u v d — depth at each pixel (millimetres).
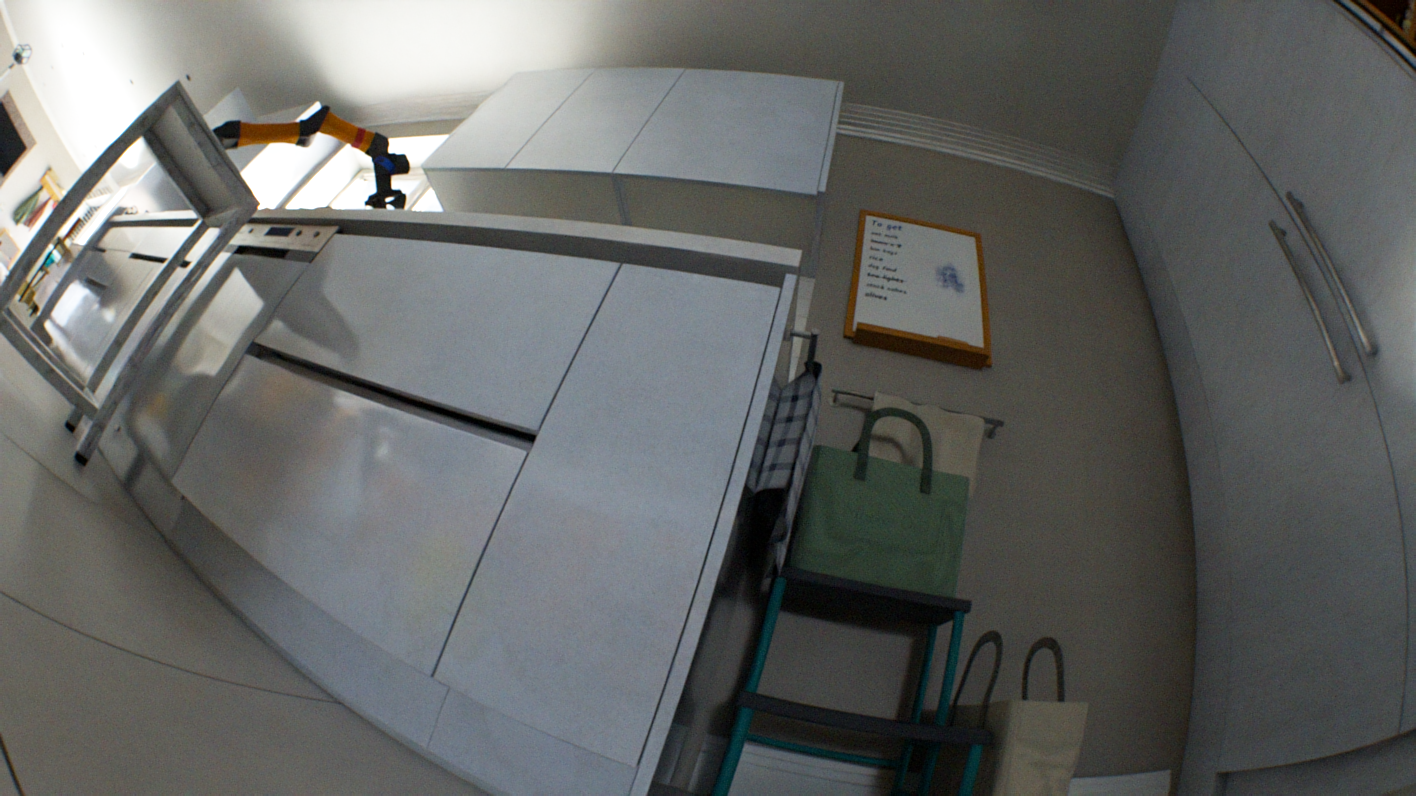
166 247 1342
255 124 1093
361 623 597
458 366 830
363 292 971
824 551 974
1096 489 1154
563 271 927
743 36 1966
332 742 418
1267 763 369
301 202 2538
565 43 2202
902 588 916
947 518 985
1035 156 1896
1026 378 1376
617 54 2196
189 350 968
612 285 894
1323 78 419
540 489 695
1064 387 1342
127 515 652
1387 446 322
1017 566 1087
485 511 683
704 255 896
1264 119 717
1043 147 1858
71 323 1264
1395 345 315
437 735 555
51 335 1277
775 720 978
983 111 1860
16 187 3308
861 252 1689
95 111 3372
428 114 2710
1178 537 1019
